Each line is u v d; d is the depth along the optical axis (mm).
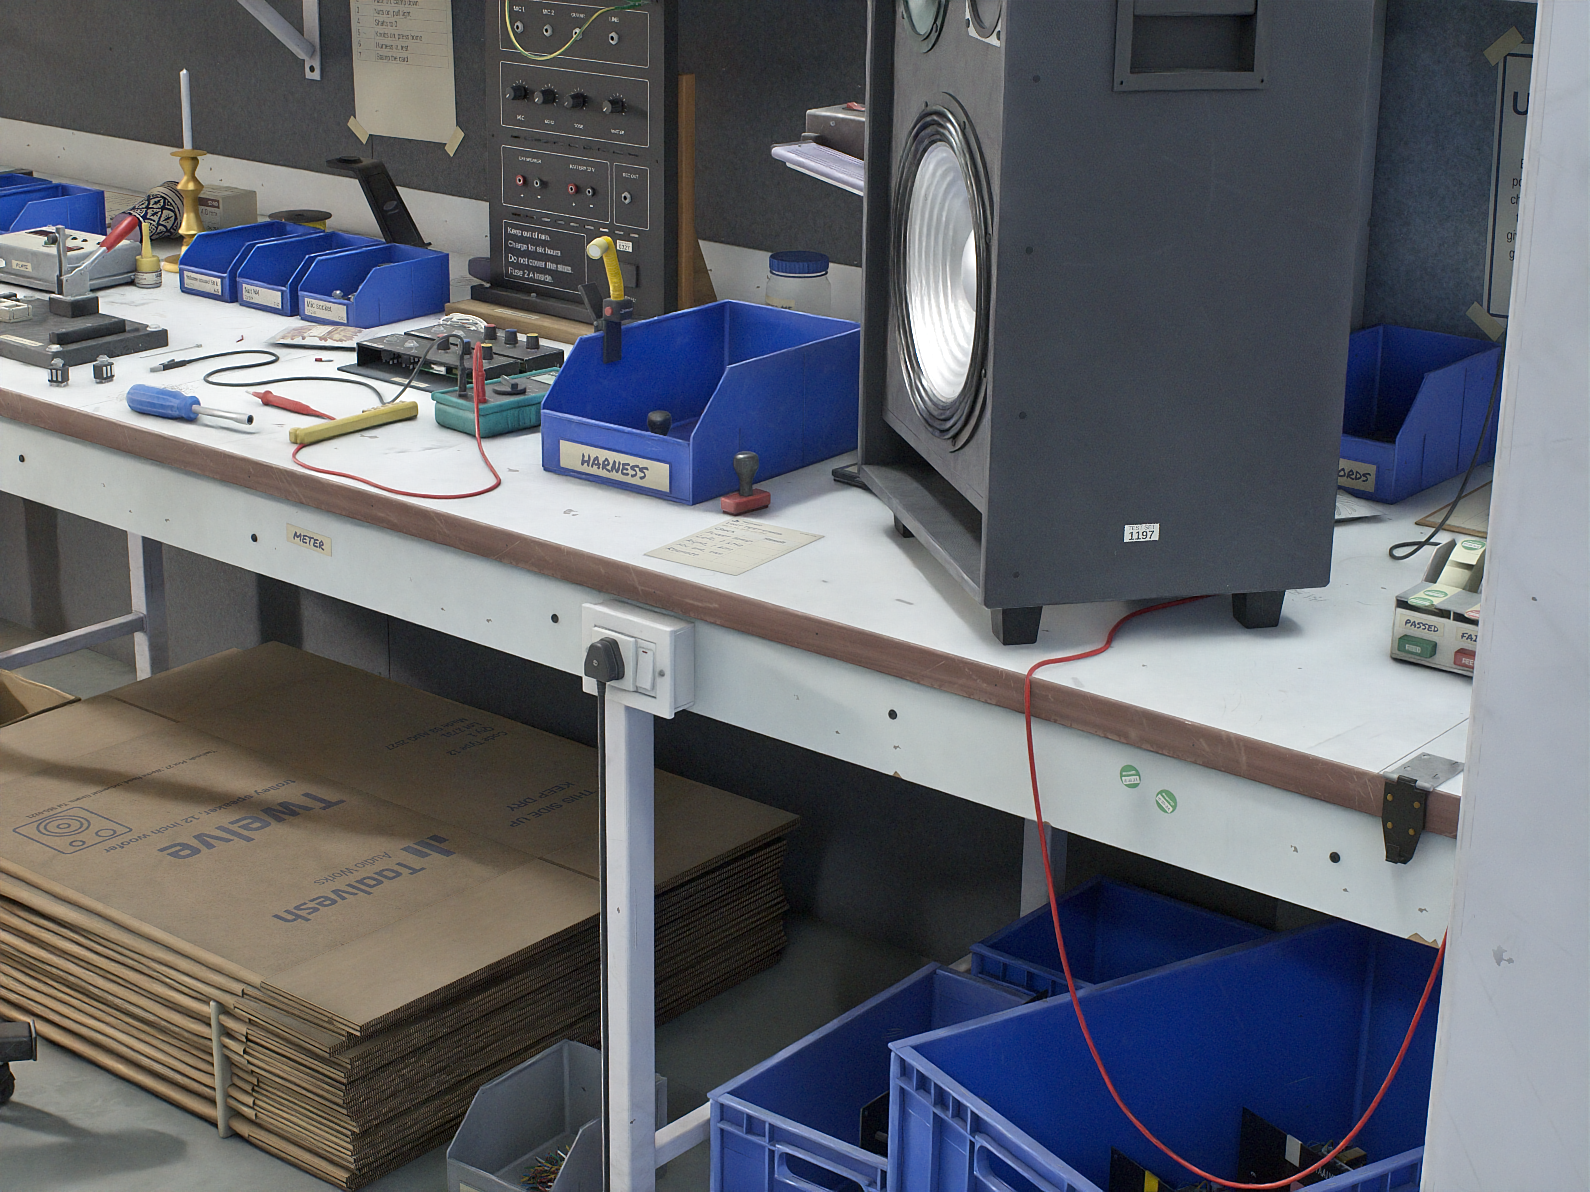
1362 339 2874
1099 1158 2625
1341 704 2144
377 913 3173
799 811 3650
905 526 2546
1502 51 2750
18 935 3272
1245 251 2166
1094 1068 2586
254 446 2827
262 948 3079
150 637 4310
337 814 3450
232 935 3110
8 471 3096
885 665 2289
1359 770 2012
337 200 3954
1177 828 2148
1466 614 2179
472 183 3770
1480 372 2776
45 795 3493
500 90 3349
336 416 2948
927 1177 2453
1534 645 730
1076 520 2205
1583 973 744
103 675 4536
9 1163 3027
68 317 3297
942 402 2350
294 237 3539
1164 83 2103
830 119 2806
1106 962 3307
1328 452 2240
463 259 3772
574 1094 3085
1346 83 2142
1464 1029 773
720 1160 2787
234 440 2849
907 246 2430
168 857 3314
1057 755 2208
